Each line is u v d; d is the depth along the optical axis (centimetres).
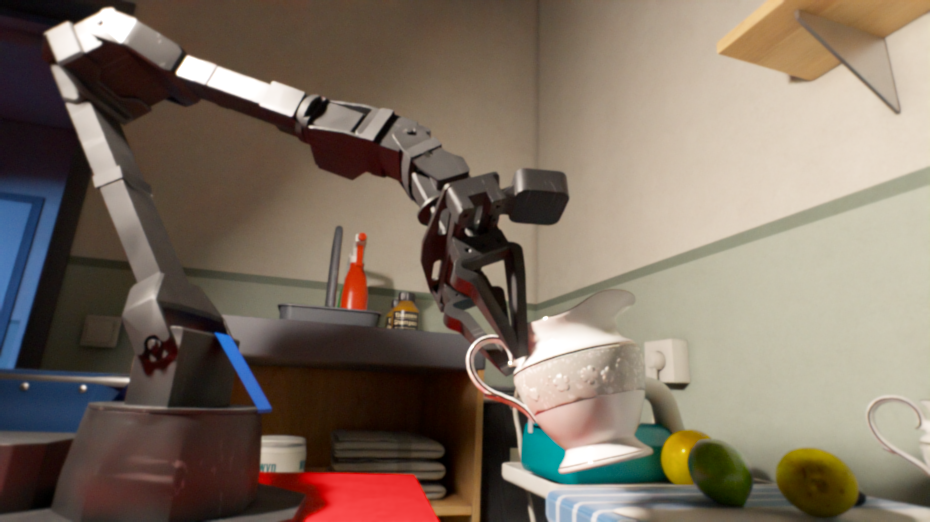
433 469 96.8
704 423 91.1
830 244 72.5
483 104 179.8
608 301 33.8
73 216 131.5
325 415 132.4
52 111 313.5
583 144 148.5
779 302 79.3
